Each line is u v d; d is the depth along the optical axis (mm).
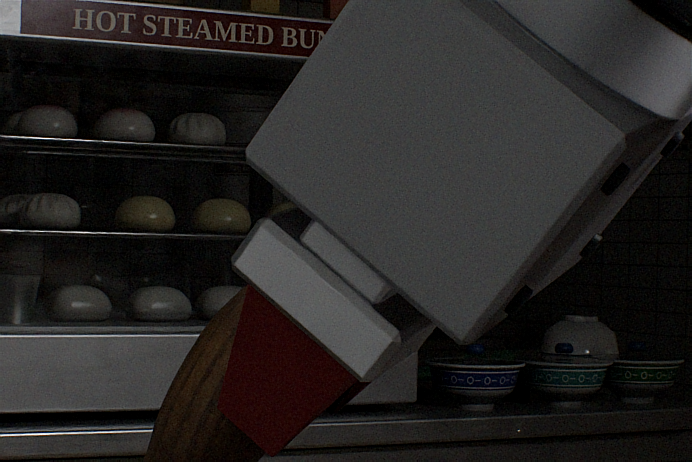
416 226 261
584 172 249
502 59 252
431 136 258
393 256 264
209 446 314
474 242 258
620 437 2008
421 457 1868
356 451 1827
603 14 261
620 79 266
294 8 3650
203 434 314
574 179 250
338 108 263
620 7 261
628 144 250
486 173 255
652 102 271
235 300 320
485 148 255
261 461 1770
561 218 252
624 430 1983
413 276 263
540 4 264
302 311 271
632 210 3475
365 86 261
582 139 249
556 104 249
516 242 255
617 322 3512
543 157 252
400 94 259
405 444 1860
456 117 256
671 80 270
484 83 253
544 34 265
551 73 252
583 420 1952
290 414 294
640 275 3444
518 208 254
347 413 1874
